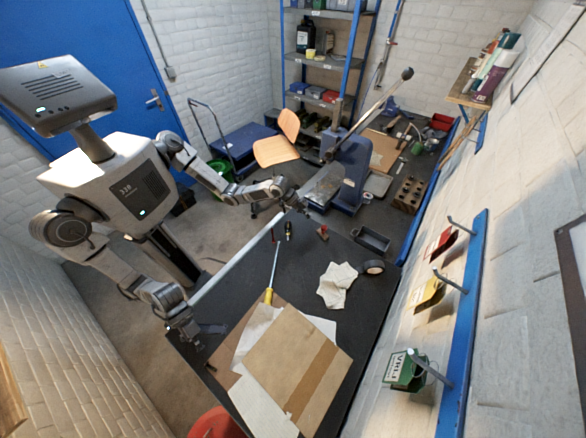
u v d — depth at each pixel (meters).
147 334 1.487
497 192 0.434
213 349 0.617
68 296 1.490
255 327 0.651
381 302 0.720
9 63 1.117
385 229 1.082
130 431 0.942
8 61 1.111
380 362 0.536
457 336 0.295
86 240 0.573
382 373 0.490
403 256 0.888
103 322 1.529
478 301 0.307
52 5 1.142
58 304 1.313
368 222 1.111
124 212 0.654
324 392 0.553
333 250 0.855
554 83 0.443
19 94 0.402
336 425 0.515
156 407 1.232
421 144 1.512
